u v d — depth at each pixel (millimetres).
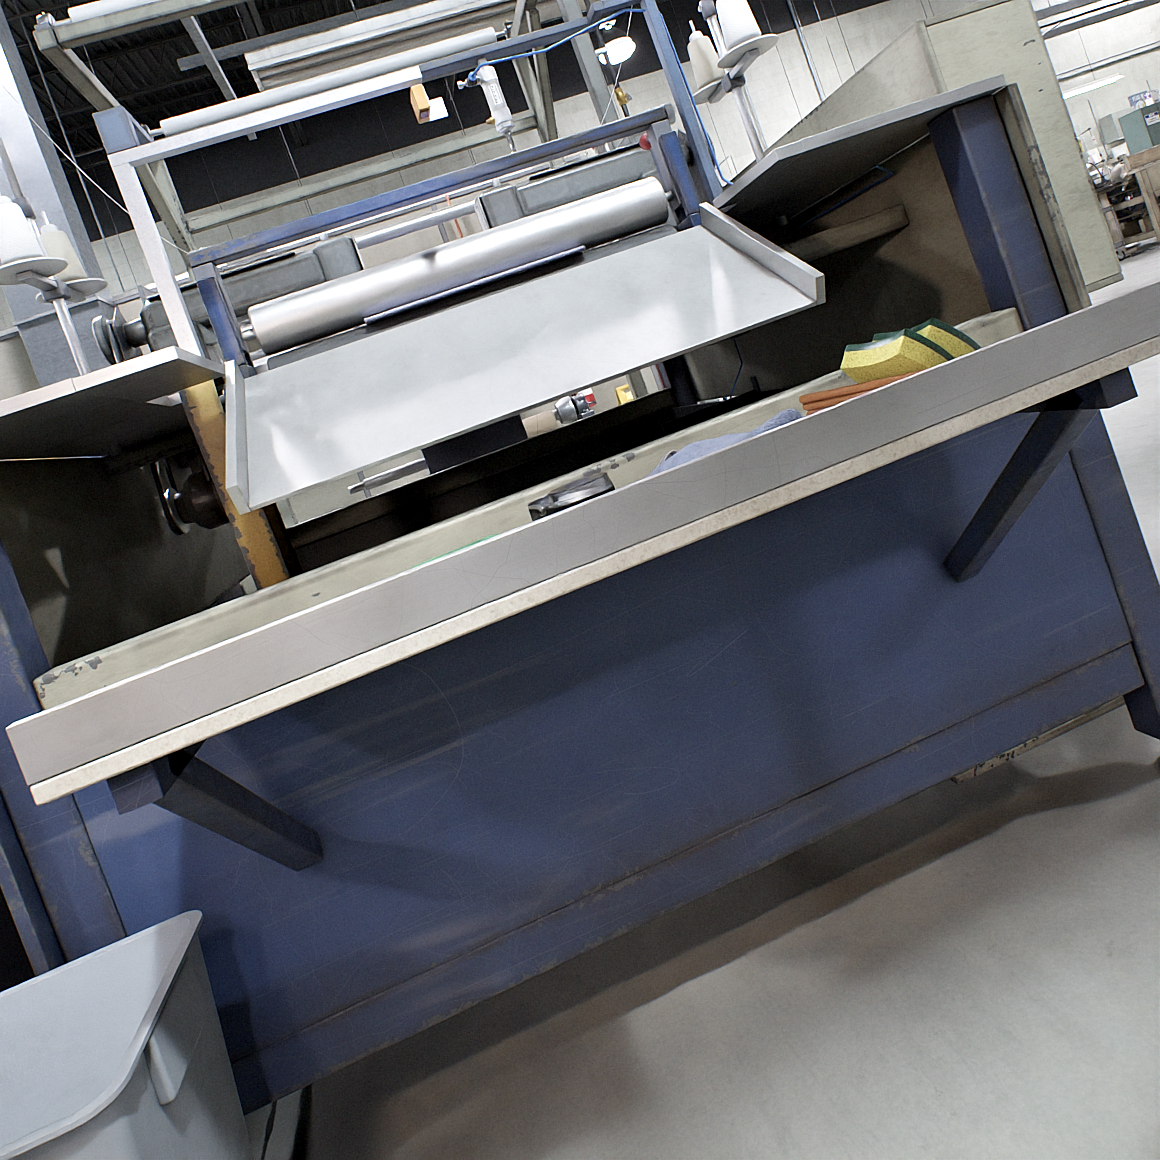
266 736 920
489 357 1059
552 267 1241
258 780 918
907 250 1365
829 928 1068
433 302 1226
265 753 920
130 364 887
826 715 1023
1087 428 1086
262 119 1069
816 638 1024
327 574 937
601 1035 1030
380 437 960
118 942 822
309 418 1026
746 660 1009
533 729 967
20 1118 789
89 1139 588
